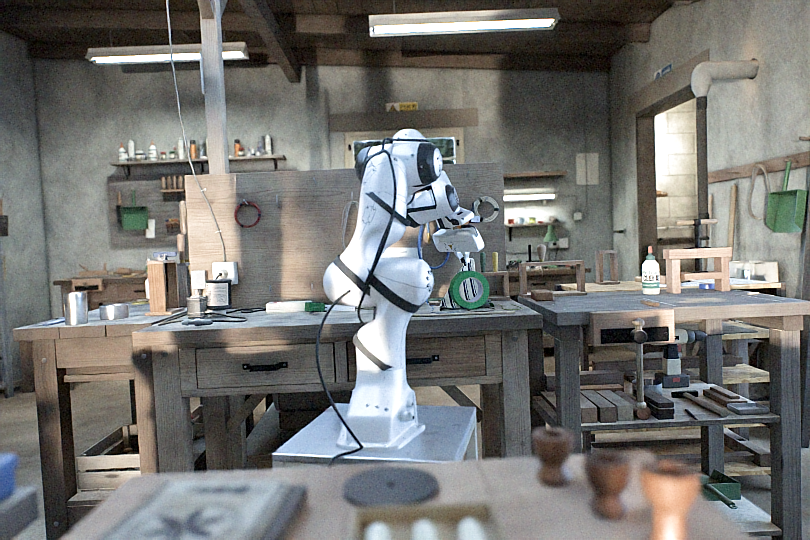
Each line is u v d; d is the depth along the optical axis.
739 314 1.801
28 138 5.558
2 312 4.648
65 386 2.165
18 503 0.635
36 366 2.110
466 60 5.618
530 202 5.750
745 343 2.980
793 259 3.197
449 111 5.695
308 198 2.299
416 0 4.438
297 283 2.315
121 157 5.599
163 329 1.805
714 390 2.085
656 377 2.288
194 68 5.659
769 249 3.396
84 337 2.069
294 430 2.841
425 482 0.621
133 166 5.698
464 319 1.775
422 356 1.821
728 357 2.550
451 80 5.687
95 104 5.667
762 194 3.438
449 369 1.823
